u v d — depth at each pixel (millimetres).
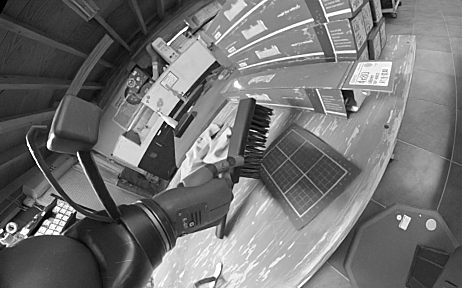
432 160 563
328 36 195
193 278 231
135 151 2028
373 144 185
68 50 546
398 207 445
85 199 1349
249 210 255
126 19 1247
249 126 239
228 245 236
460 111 501
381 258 383
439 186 481
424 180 556
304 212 195
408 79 187
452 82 584
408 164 660
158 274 304
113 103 2334
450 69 614
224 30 335
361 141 200
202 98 1044
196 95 1158
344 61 222
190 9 2513
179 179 524
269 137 329
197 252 268
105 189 53
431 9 945
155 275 310
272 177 261
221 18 287
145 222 76
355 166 185
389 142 170
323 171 211
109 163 2590
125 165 2987
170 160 2606
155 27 2009
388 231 424
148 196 2991
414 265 284
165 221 92
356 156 194
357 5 133
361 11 157
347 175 186
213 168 172
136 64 1870
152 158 2329
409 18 1171
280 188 240
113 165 2687
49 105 698
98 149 2331
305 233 180
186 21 2640
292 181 234
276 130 328
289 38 253
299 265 157
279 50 307
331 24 169
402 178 652
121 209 69
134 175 3068
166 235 88
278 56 331
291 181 235
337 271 606
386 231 429
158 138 2297
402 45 226
